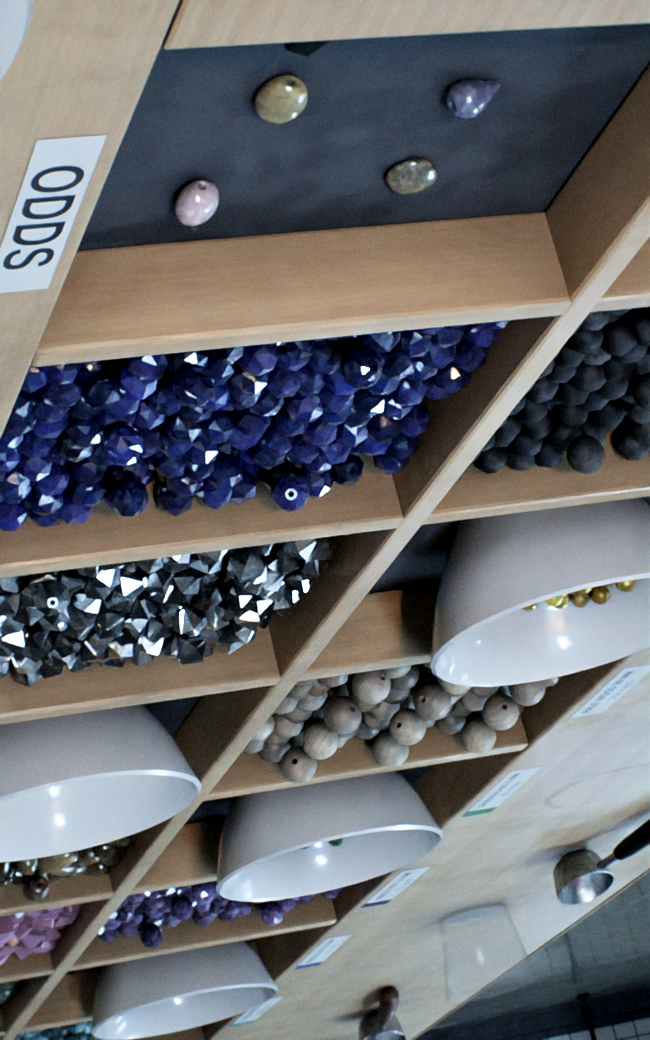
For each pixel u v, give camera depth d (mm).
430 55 827
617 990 8772
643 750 1603
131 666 1263
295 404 1009
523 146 901
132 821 1385
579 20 749
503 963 2197
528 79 857
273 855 1514
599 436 1118
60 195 772
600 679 1430
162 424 1021
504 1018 8669
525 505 1133
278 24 712
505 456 1114
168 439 1017
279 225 913
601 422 1104
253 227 909
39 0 672
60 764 1270
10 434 959
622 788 1687
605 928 7586
